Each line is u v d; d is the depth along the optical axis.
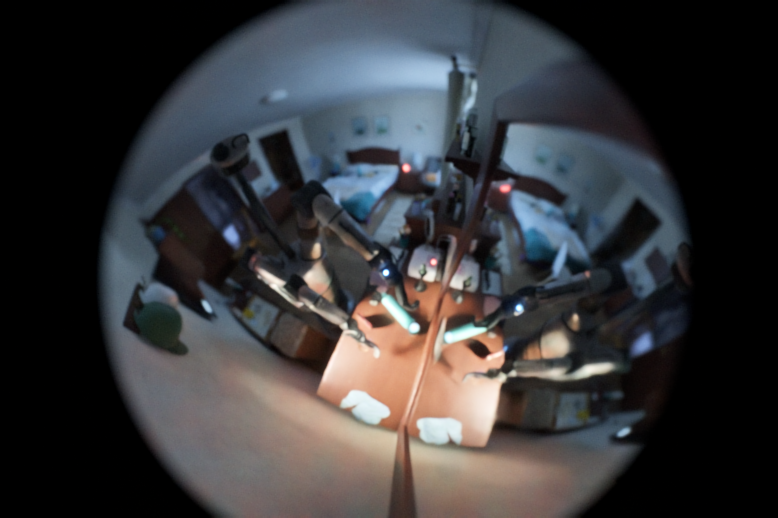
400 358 0.803
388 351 0.827
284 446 0.215
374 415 0.620
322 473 0.183
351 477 0.205
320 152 3.262
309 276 0.707
